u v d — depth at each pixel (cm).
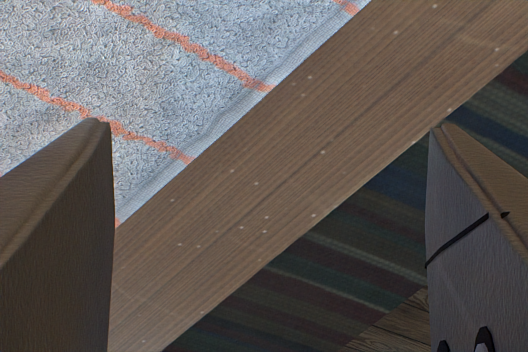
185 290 42.5
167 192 37.8
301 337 193.7
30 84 32.1
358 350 202.2
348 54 34.6
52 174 10.9
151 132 34.7
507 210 10.3
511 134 162.5
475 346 10.9
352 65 35.0
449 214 12.0
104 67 32.2
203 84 33.6
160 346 45.1
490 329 10.4
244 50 32.8
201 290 42.7
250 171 37.9
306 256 175.3
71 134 12.2
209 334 186.9
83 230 11.5
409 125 37.8
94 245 12.0
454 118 157.0
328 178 39.1
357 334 196.8
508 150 165.2
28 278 9.5
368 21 33.7
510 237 9.8
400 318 196.6
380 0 33.1
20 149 34.1
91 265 11.9
